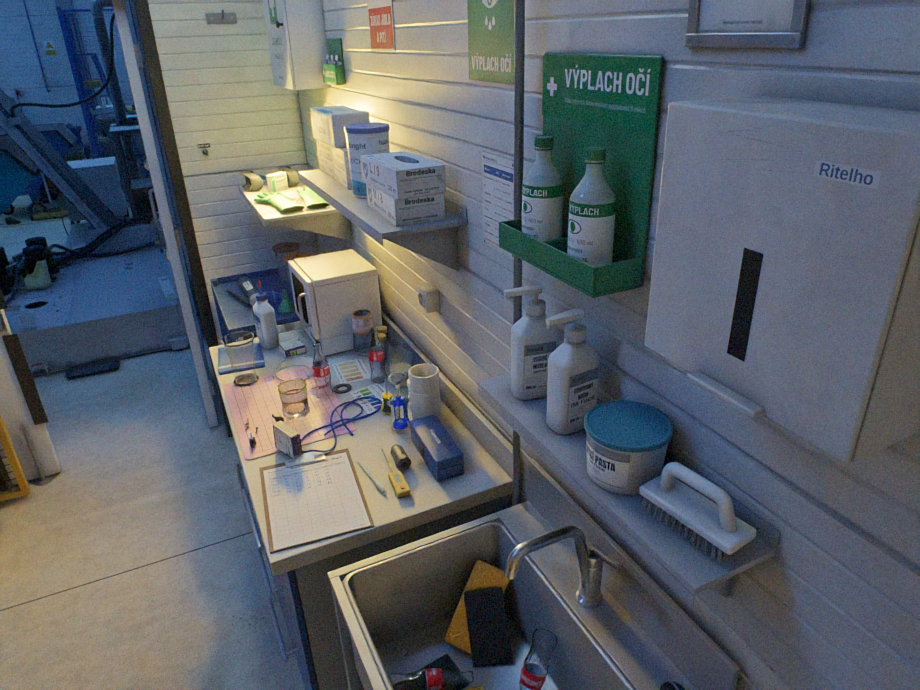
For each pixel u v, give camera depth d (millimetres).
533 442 1149
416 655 1431
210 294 3037
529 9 1132
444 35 1452
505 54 1233
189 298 3119
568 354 1083
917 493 677
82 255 5108
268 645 2193
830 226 555
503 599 1420
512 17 1183
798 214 581
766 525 880
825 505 797
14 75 9394
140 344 4206
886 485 709
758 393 669
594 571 1199
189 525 2747
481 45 1308
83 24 9540
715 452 948
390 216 1537
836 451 598
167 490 2965
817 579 824
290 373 2079
